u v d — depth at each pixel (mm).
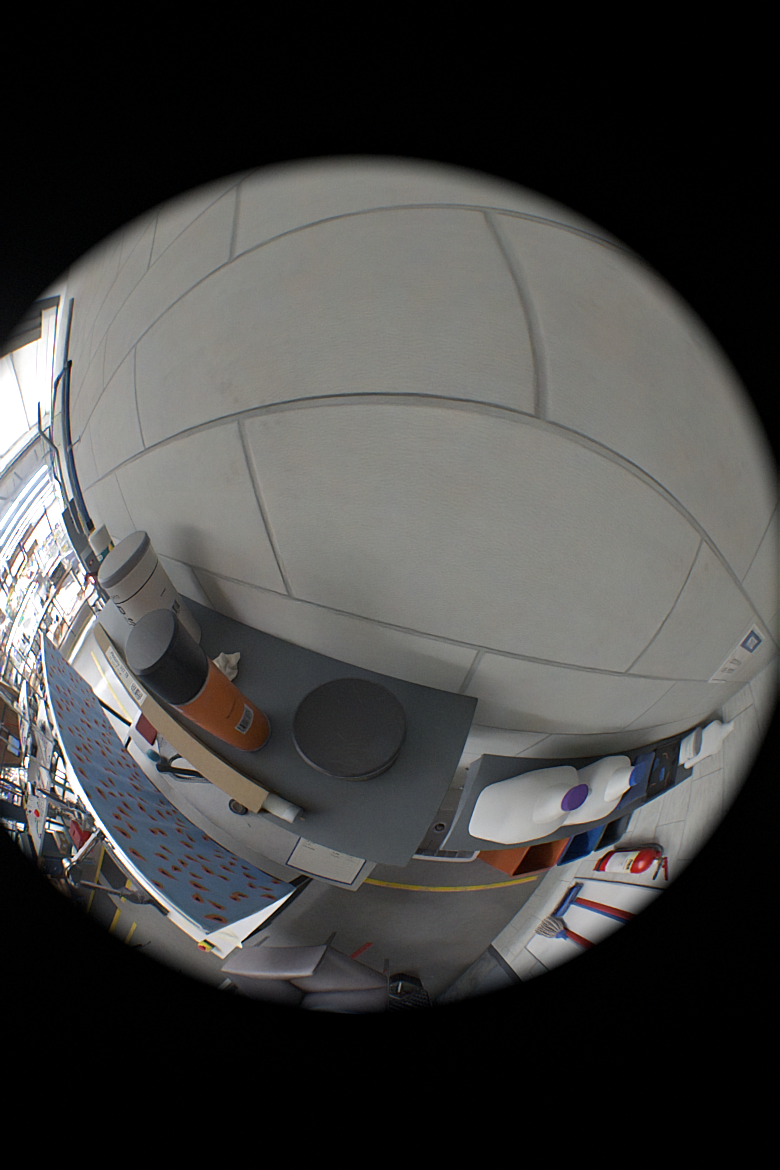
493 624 217
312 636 353
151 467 254
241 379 144
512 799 247
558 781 224
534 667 231
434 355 100
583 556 139
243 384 147
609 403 61
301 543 242
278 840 519
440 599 223
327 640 344
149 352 115
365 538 211
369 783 245
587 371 56
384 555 215
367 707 239
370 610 268
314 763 201
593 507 115
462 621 229
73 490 520
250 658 377
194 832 477
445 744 270
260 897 206
